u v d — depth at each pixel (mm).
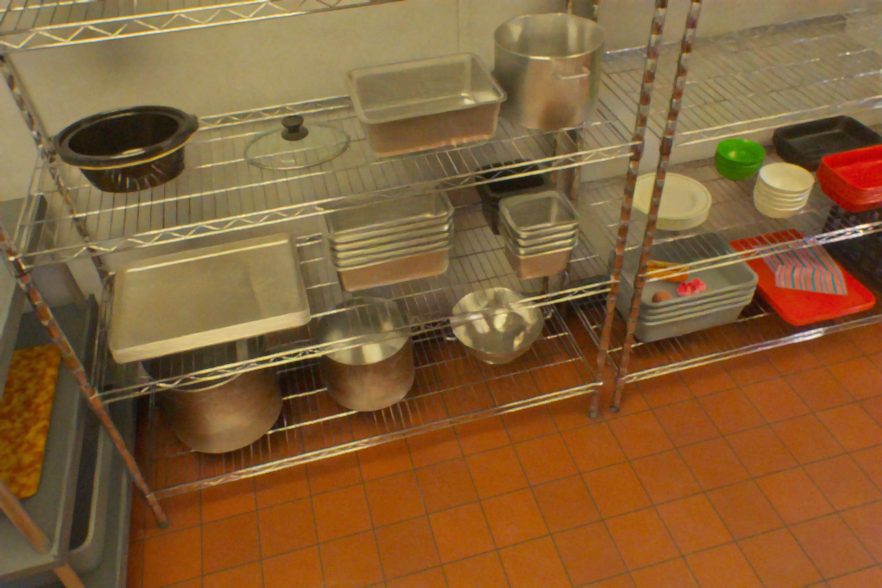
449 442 2159
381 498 2026
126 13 1549
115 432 1708
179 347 1670
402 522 1969
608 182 2162
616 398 2176
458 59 1698
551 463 2090
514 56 1531
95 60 1593
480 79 1657
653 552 1878
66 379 1735
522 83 1557
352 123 1674
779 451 2092
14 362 1767
